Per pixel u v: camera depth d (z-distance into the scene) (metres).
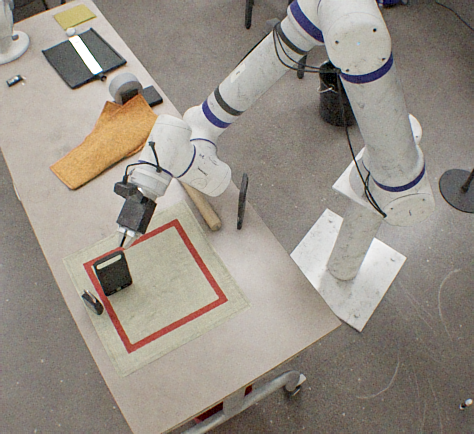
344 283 2.191
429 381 1.960
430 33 3.313
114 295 1.344
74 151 1.604
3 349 1.956
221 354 1.268
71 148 1.629
